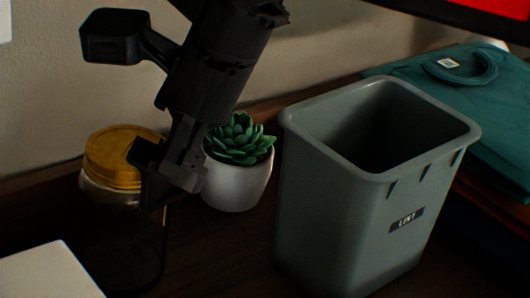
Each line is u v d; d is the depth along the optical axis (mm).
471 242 851
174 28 910
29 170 876
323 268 745
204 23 582
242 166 830
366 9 1129
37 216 789
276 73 1069
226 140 833
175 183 600
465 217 867
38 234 798
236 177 833
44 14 790
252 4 572
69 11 807
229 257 809
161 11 885
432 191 755
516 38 438
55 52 821
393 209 717
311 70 1116
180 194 628
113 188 674
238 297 764
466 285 826
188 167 594
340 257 723
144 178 626
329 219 716
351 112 796
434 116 784
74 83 856
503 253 830
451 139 776
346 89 780
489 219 868
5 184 760
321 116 764
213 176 839
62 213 809
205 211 865
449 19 459
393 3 479
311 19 1061
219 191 847
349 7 1101
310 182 719
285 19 578
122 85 902
